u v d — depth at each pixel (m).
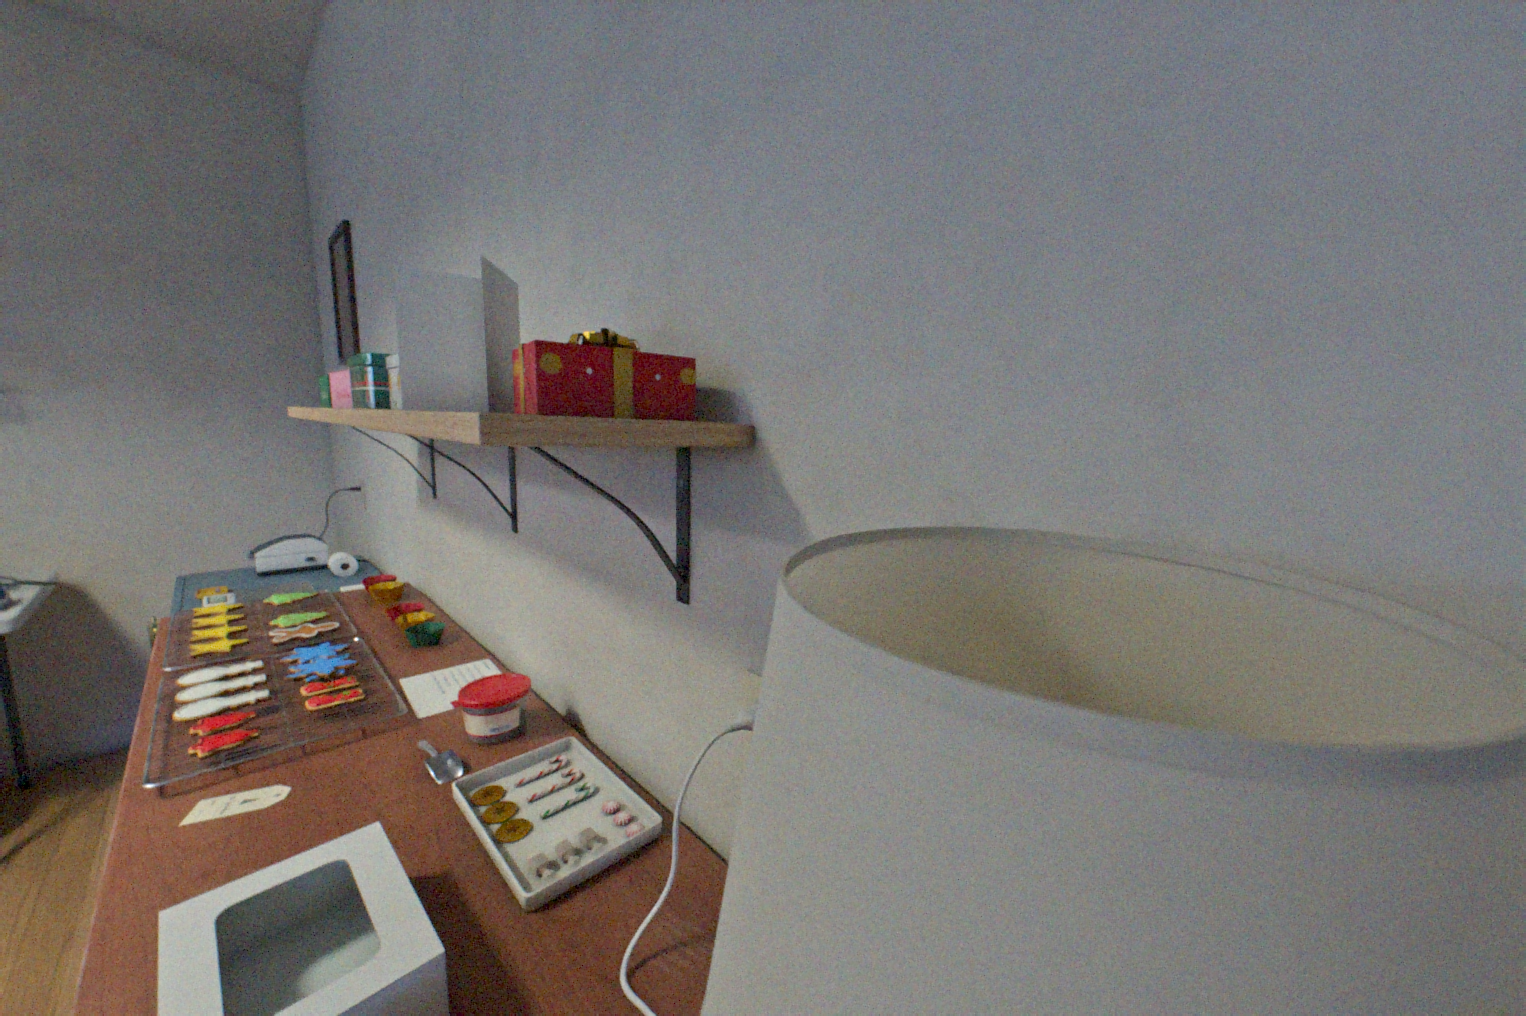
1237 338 0.280
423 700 0.901
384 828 0.623
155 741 0.735
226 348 2.192
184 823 0.617
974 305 0.373
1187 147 0.287
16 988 1.245
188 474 2.161
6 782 1.908
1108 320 0.319
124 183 1.962
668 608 0.667
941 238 0.385
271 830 0.613
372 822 0.631
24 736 1.954
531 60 0.795
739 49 0.505
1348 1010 0.091
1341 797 0.091
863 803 0.123
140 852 0.576
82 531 1.991
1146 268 0.304
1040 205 0.339
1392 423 0.246
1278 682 0.226
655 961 0.481
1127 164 0.306
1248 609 0.233
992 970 0.105
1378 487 0.250
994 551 0.294
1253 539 0.282
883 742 0.121
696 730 0.647
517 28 0.818
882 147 0.411
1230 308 0.281
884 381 0.427
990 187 0.359
